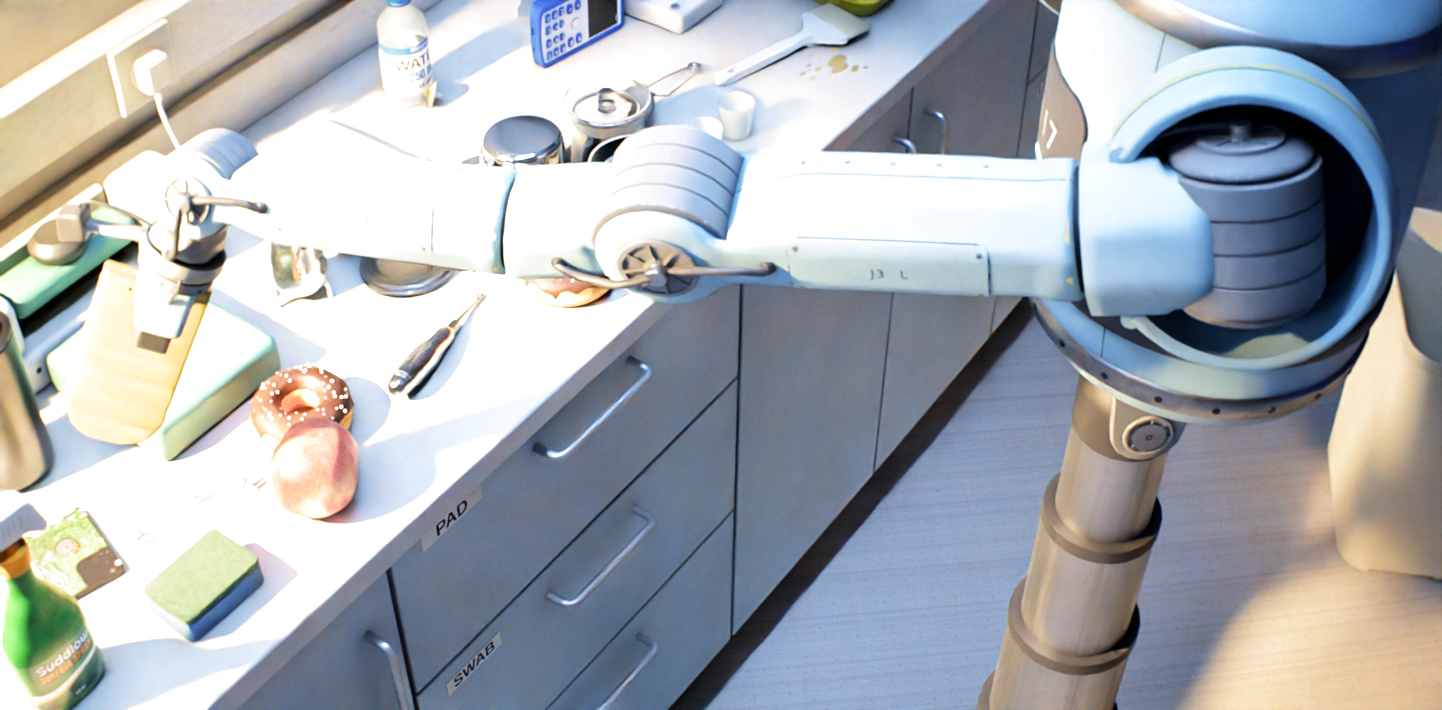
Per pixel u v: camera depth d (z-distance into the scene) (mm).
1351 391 2674
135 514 1536
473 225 1185
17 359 1481
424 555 1617
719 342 1984
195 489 1561
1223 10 1099
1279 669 2493
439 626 1696
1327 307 1102
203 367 1613
